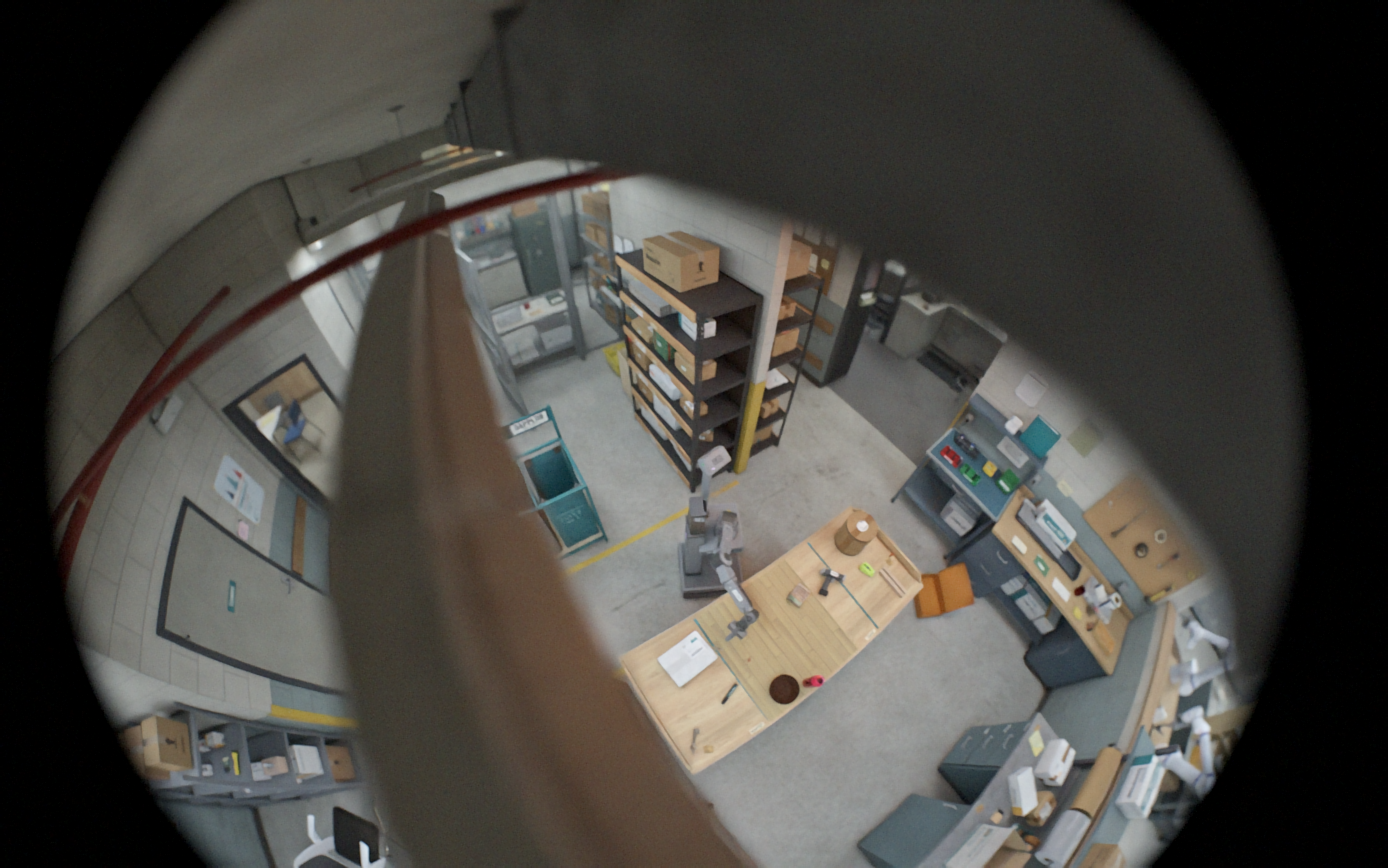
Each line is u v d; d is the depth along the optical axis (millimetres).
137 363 701
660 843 164
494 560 294
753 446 3858
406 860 96
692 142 229
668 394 3210
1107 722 1044
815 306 2638
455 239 2999
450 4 277
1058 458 2126
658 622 2832
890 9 73
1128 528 1575
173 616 671
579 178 731
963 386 4725
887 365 4972
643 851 154
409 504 263
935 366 5006
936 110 93
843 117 131
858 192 150
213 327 102
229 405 1586
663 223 2875
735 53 151
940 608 2733
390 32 288
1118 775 617
